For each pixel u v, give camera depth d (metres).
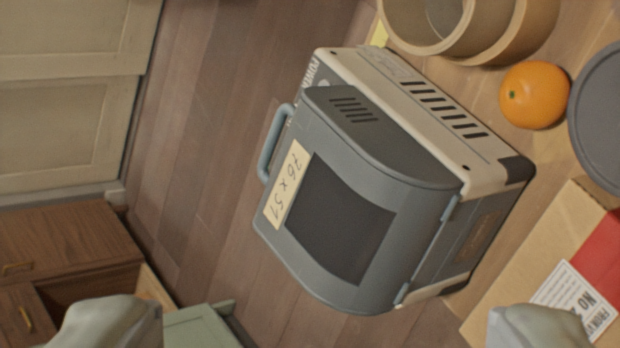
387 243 0.477
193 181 2.530
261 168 0.564
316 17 1.962
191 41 2.447
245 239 2.327
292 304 2.177
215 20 2.326
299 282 0.520
